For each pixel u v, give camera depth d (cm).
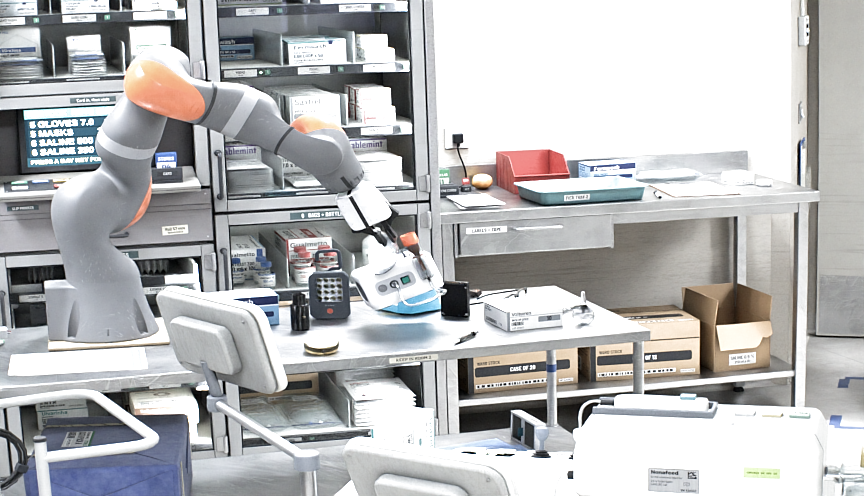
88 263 396.0
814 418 239.7
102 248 395.8
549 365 458.3
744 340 585.1
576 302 434.7
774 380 646.2
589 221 554.8
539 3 598.1
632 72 610.8
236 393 522.8
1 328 409.5
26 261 500.6
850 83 698.0
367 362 382.1
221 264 514.2
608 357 579.3
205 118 377.6
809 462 231.6
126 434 398.2
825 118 703.8
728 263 633.5
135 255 507.7
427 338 397.9
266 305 415.3
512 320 402.9
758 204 566.3
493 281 613.6
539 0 597.9
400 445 255.4
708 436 235.0
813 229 723.1
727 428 235.7
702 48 615.2
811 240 724.3
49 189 494.2
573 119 609.0
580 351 590.1
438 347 388.4
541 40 600.8
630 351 580.2
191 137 532.0
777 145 627.9
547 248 553.2
